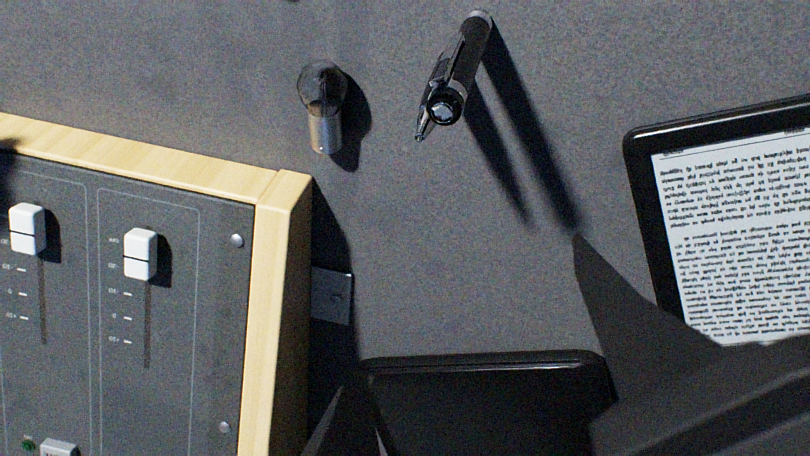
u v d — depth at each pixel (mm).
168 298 394
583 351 407
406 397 444
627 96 322
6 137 386
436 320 425
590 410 416
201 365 406
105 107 388
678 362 106
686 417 80
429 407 445
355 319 439
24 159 379
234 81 362
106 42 365
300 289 407
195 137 387
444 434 456
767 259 345
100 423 436
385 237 397
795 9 288
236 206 366
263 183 376
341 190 386
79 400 432
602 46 312
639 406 86
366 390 450
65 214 387
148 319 402
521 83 329
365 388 449
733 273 353
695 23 298
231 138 382
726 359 82
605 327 125
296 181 377
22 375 433
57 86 388
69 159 378
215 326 395
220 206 368
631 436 84
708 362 86
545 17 310
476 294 406
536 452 446
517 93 332
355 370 447
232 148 386
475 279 400
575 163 346
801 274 346
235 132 379
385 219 390
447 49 276
